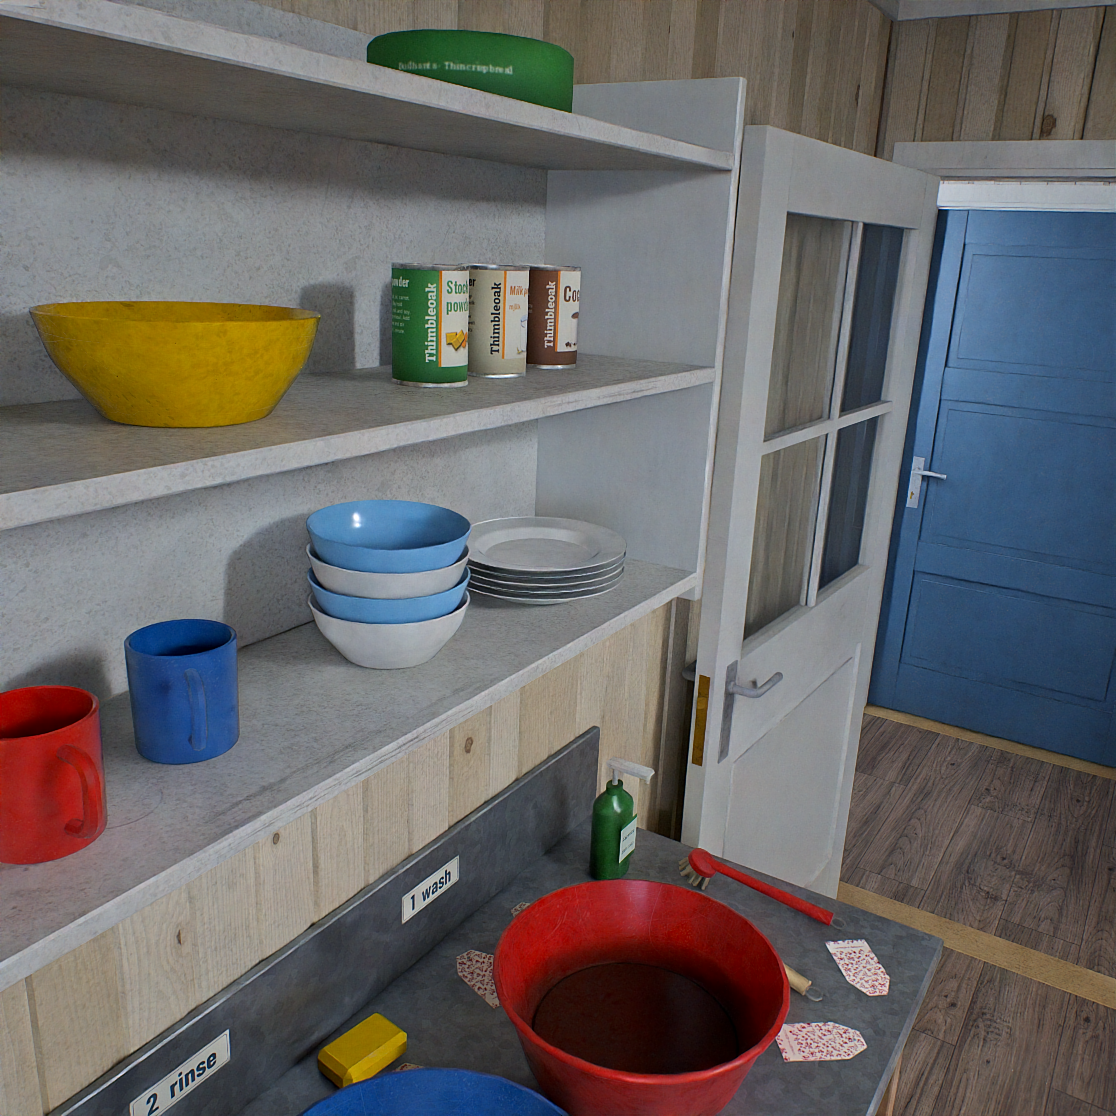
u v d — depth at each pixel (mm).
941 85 2318
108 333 640
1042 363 3639
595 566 1161
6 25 493
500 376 1036
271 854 1111
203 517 932
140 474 575
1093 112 2175
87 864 652
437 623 938
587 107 1237
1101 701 3799
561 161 1143
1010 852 3255
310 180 962
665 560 1324
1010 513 3812
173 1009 1033
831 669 2467
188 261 866
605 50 1360
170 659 746
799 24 1892
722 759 1931
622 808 1536
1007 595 3891
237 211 899
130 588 880
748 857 2211
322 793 762
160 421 690
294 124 882
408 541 1033
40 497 527
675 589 1251
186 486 603
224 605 973
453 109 740
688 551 1303
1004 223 3596
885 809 3476
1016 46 2222
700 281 1211
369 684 932
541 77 875
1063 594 3773
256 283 932
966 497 3883
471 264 1059
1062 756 3904
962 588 3970
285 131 926
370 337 1072
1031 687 3922
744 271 1629
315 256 985
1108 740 3806
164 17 534
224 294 904
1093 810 3530
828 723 2519
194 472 606
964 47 2277
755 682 2009
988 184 3517
